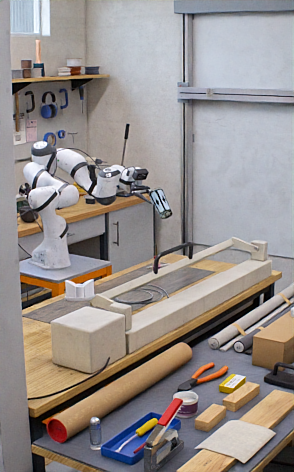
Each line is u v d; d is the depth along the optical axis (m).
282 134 4.872
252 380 2.529
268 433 2.127
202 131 5.209
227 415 2.280
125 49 5.454
